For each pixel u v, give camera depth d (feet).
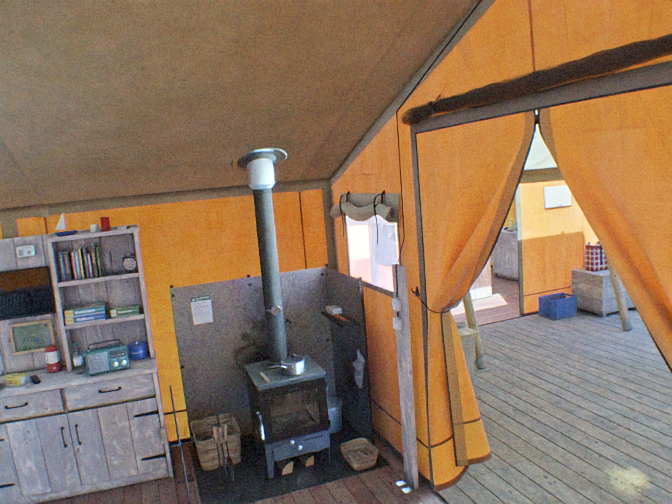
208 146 10.614
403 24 7.876
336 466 12.207
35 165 9.922
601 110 5.804
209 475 12.151
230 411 13.812
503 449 12.313
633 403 13.883
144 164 10.802
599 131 5.875
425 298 10.286
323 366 14.627
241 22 6.905
